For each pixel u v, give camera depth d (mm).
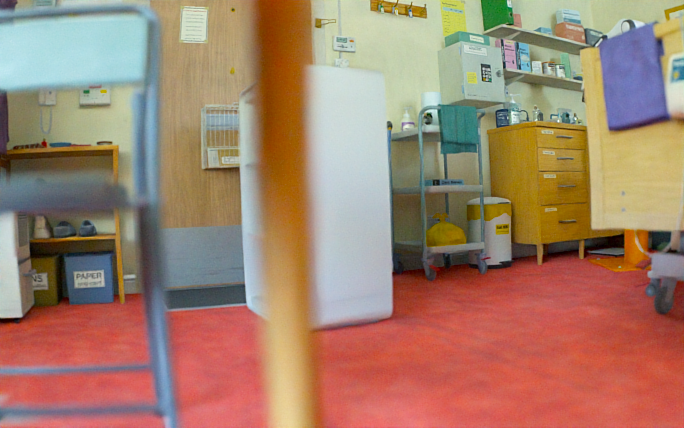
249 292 2128
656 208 1356
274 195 440
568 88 3715
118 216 2279
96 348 1513
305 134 449
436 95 2925
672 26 1225
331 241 1712
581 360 1240
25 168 2350
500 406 1010
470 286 2494
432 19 3267
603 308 1790
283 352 446
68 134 2438
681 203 1233
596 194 1569
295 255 448
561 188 3073
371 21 3094
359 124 1750
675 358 1134
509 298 2137
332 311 1720
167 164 2647
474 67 3078
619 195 1488
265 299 461
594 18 3891
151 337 948
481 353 1398
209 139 2732
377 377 1257
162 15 2611
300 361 452
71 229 2310
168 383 670
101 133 2507
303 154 449
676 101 1161
